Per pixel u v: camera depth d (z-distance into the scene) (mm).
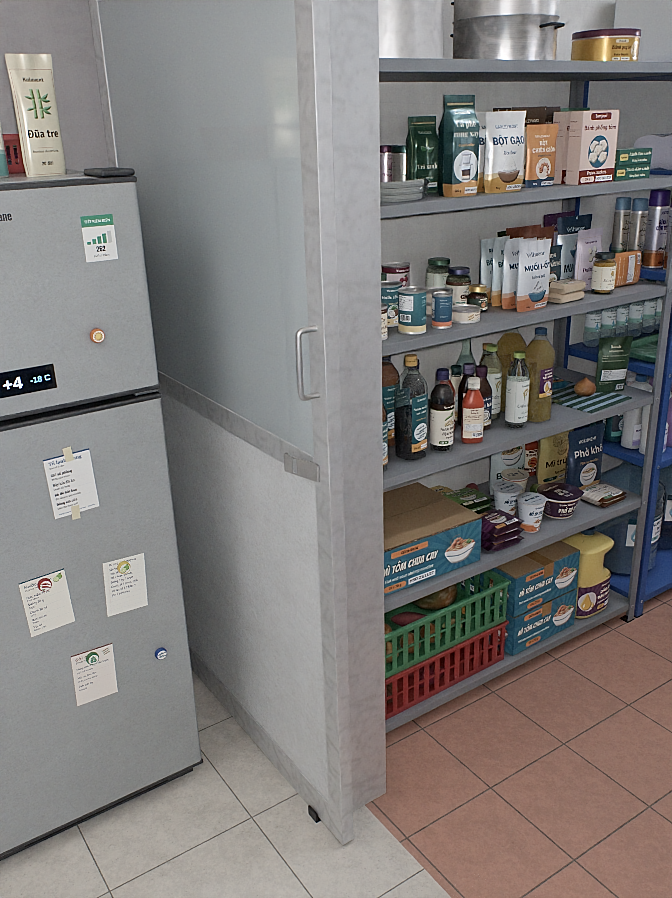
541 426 2491
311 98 1487
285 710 2255
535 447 3043
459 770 2387
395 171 2230
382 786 2298
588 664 2827
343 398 1821
